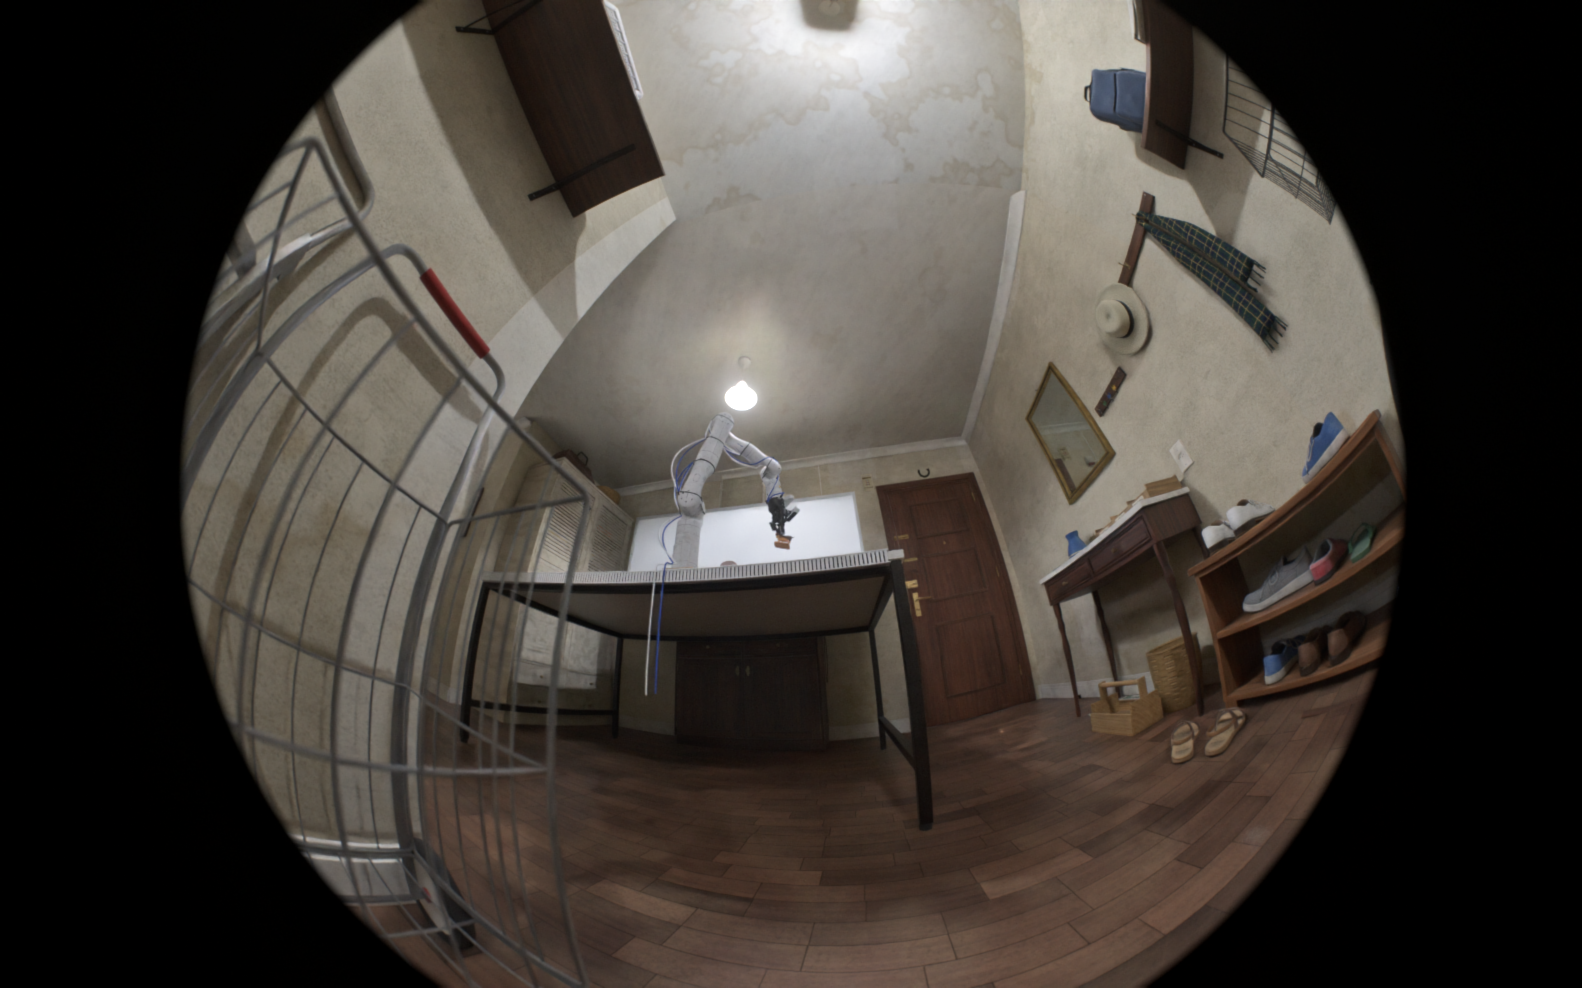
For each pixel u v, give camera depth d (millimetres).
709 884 350
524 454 2488
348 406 184
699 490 1253
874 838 543
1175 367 706
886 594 1191
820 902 299
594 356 2189
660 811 707
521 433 186
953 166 1190
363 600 189
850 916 249
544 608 1510
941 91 814
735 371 2470
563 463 2447
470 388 428
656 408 2719
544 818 451
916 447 3296
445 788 341
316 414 103
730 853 494
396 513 272
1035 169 1006
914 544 2788
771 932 215
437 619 103
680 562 1096
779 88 876
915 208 1447
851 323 2157
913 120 993
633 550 2626
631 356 2245
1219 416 535
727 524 2632
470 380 141
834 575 980
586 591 1070
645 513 3512
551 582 1058
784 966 135
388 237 174
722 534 2590
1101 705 817
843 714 2149
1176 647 589
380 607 215
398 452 281
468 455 354
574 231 686
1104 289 948
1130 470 1090
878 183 1336
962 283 1846
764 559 2423
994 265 1699
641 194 1061
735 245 1649
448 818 235
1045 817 391
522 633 200
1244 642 328
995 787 673
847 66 760
